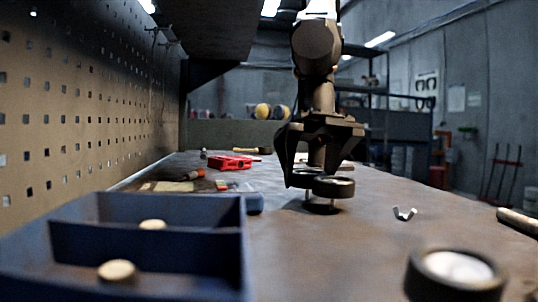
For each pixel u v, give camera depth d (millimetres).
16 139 221
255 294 186
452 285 115
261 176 652
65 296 108
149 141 737
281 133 413
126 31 505
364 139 3810
